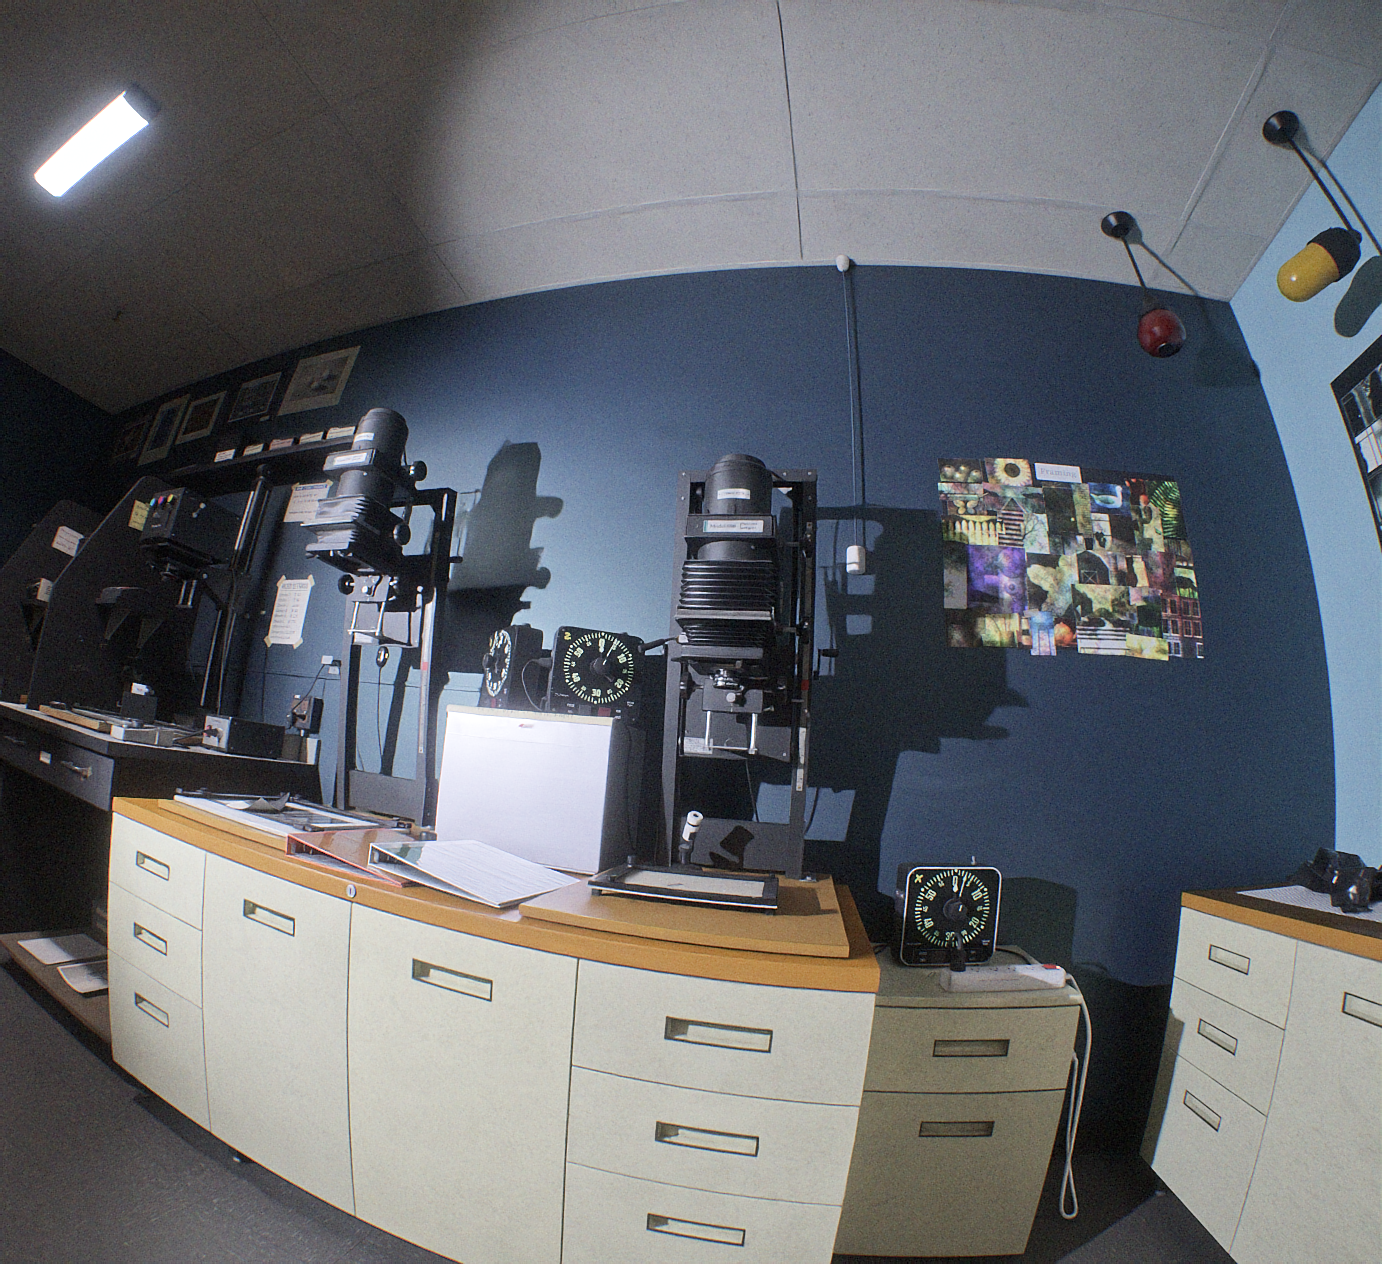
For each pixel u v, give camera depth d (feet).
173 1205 1.970
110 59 2.624
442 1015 2.422
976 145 3.945
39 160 3.298
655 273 6.093
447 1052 2.373
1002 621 4.533
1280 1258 1.300
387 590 4.615
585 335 6.096
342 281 6.107
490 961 2.444
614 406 5.771
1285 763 3.688
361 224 5.254
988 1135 2.564
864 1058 2.048
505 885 2.952
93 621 5.001
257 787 4.736
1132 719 4.127
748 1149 2.057
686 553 4.304
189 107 3.367
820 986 2.155
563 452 5.758
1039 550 4.596
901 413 5.142
